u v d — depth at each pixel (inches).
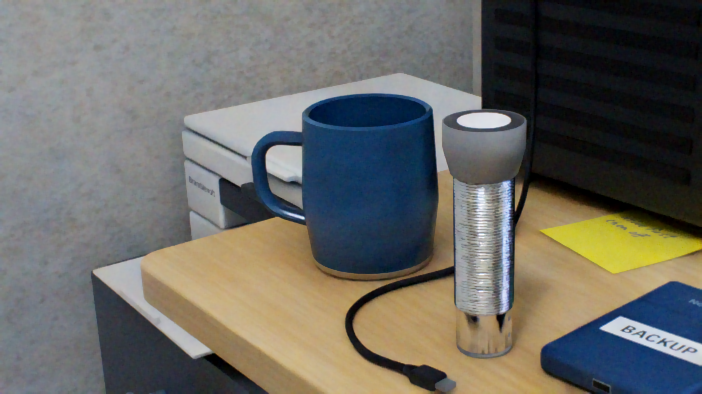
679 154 26.85
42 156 48.86
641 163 27.78
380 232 25.66
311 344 23.43
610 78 27.98
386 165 25.19
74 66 48.66
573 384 21.48
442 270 26.20
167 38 50.84
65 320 51.50
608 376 20.62
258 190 27.45
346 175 25.30
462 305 22.41
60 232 50.25
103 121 50.08
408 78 54.05
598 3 27.66
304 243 28.57
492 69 31.25
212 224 49.42
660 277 25.82
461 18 60.42
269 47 54.02
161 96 51.40
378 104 27.63
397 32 58.19
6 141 47.78
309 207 26.29
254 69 53.85
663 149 27.20
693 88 26.03
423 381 21.44
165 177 52.58
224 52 52.69
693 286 23.94
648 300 23.31
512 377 21.82
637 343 21.61
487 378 21.82
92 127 49.85
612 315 22.76
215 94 52.98
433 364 22.43
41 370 51.45
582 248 27.49
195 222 50.69
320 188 25.78
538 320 24.04
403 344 23.27
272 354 23.11
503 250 21.86
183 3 50.85
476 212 21.53
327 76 56.38
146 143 51.57
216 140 47.17
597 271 26.27
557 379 21.68
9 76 47.14
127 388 49.24
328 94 51.88
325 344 23.41
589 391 21.22
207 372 41.78
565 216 29.59
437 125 46.59
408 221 25.78
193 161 49.97
